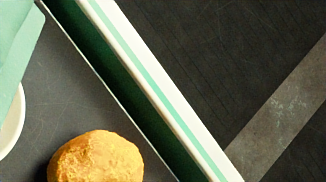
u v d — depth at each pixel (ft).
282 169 6.191
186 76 5.710
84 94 2.259
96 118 2.277
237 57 5.984
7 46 0.313
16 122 1.904
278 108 6.218
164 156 2.472
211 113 5.822
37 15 0.376
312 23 6.441
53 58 2.209
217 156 2.370
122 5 5.431
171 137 2.356
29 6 0.366
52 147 2.195
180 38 5.695
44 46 2.195
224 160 2.385
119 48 2.196
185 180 2.494
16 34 0.333
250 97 6.038
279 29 6.232
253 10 6.090
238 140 5.978
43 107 2.185
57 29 2.220
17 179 2.133
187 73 5.713
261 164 6.095
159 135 2.396
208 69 5.825
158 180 2.387
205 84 5.803
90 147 2.044
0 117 0.273
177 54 5.674
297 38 6.336
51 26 2.210
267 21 6.169
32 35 0.352
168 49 5.632
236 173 2.408
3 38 0.314
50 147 2.192
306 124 6.377
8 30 0.327
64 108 2.221
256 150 6.073
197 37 5.781
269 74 6.156
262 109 6.125
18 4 0.353
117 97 2.400
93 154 2.037
